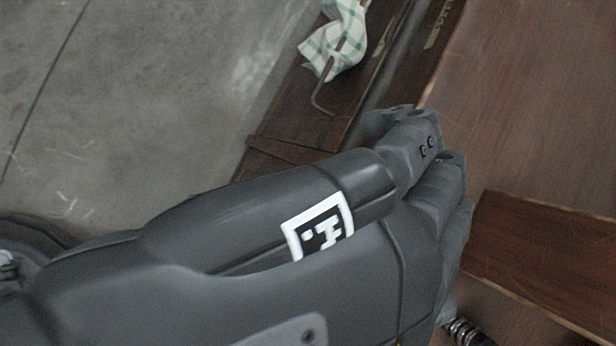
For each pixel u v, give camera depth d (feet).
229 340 0.269
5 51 3.188
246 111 3.930
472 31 1.171
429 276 0.361
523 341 1.410
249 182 0.317
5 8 3.128
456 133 1.196
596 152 1.403
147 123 3.675
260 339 0.278
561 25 1.280
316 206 0.307
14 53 3.218
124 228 3.726
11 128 3.298
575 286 0.822
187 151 3.815
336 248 0.320
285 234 0.298
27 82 3.294
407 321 0.362
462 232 0.482
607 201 1.460
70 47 3.374
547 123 1.304
